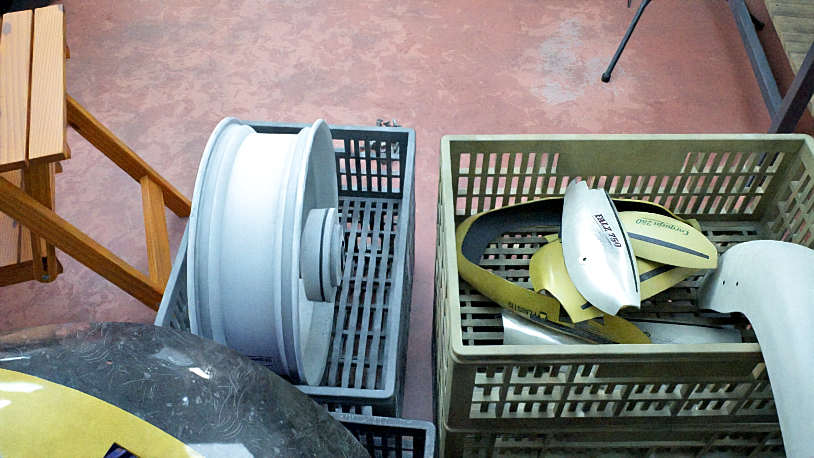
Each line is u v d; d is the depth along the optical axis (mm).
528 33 2410
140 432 708
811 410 816
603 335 1079
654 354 926
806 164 1169
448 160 1138
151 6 2507
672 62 2316
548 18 2464
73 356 740
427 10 2491
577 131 2113
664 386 1093
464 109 2172
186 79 2259
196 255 1041
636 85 2244
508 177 1235
